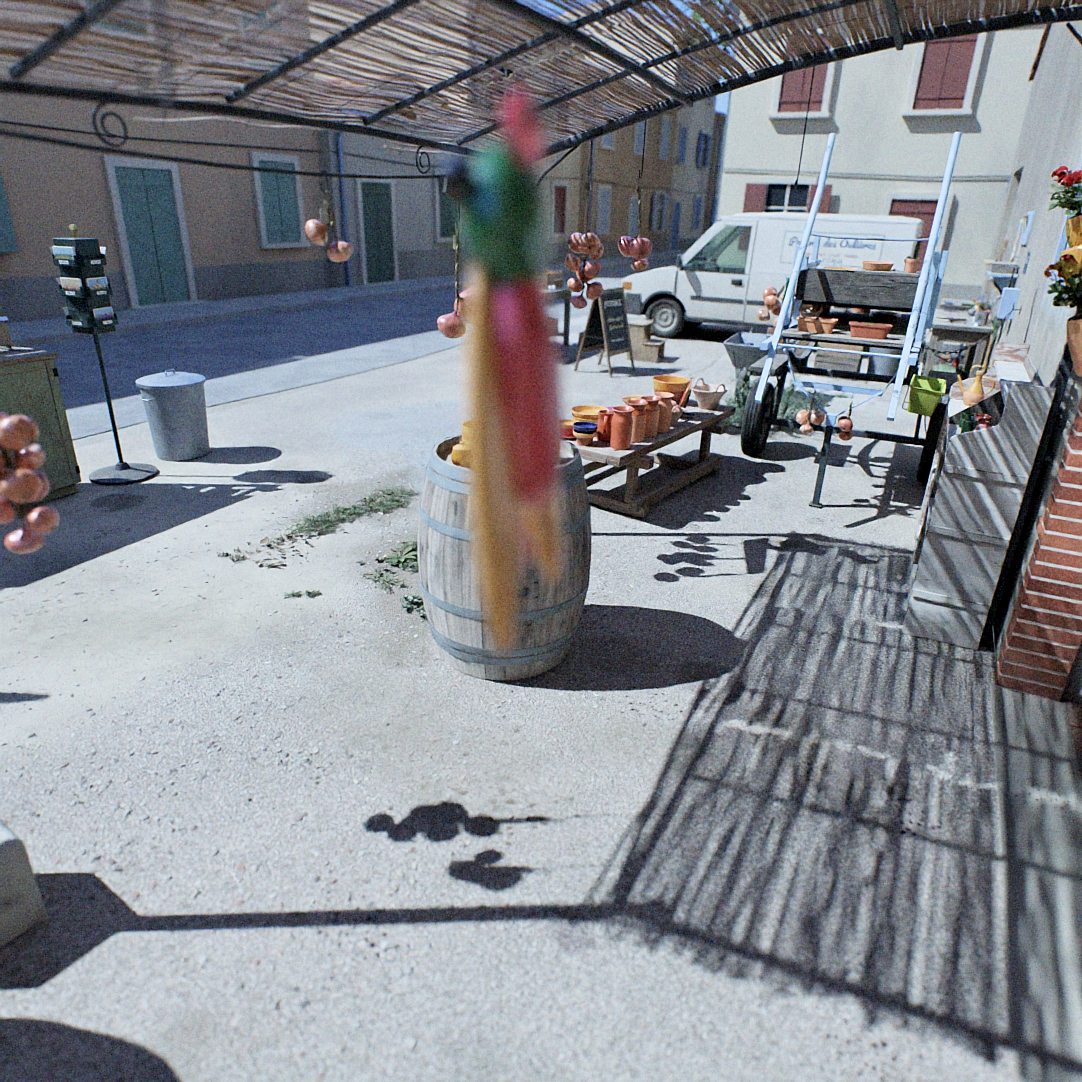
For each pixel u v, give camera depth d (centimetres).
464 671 314.0
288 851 226.9
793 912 212.5
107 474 513.2
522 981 191.2
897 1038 180.8
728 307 1092.4
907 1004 188.6
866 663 332.0
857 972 196.2
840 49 297.4
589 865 225.5
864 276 469.0
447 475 282.5
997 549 325.8
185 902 209.6
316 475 536.3
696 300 1109.2
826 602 383.2
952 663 334.2
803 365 586.0
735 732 285.2
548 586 290.7
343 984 189.0
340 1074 169.6
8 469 185.0
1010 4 263.0
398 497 497.1
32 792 246.0
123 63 181.1
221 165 219.8
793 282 461.6
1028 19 269.7
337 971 192.2
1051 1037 181.4
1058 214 471.3
